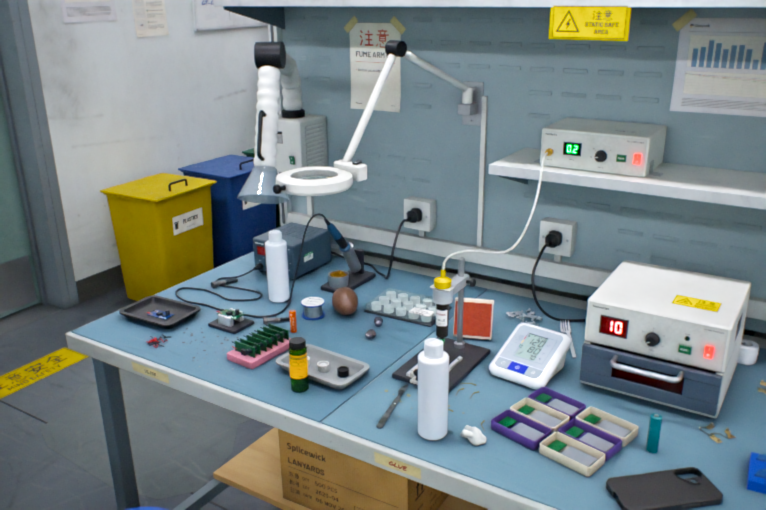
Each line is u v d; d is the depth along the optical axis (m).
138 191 3.500
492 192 1.741
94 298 3.746
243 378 1.398
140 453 2.488
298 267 1.854
